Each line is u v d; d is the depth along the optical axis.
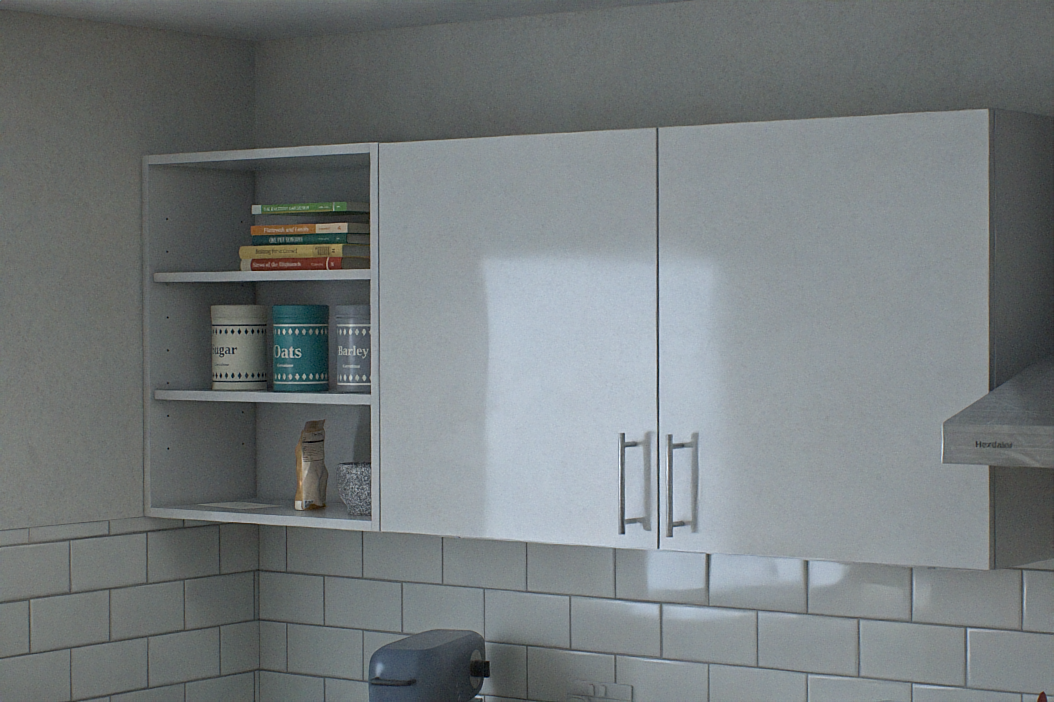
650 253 4.090
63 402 4.635
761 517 3.970
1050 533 3.906
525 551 4.654
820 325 3.901
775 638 4.330
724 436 4.009
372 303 4.447
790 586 4.311
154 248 4.793
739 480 3.994
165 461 4.820
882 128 3.830
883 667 4.205
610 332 4.140
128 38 4.764
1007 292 3.776
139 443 4.795
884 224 3.831
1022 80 4.046
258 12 4.573
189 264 4.870
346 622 4.918
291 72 4.994
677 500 4.065
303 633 4.986
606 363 4.145
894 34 4.184
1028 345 3.837
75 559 4.651
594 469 4.163
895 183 3.818
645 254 4.095
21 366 4.551
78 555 4.657
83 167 4.672
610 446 4.143
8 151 4.522
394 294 4.416
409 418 4.400
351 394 4.496
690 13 4.425
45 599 4.591
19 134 4.543
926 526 3.795
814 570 4.282
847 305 3.871
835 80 4.252
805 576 4.294
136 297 4.786
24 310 4.556
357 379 4.587
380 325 4.437
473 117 4.720
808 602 4.291
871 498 3.851
